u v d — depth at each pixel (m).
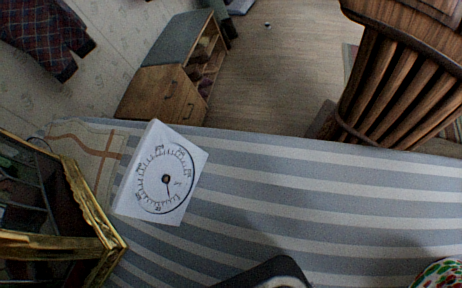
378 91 0.320
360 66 0.299
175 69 0.867
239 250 0.135
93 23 0.642
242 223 0.143
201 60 1.121
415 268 0.089
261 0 1.709
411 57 0.194
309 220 0.132
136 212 0.117
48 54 0.435
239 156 0.166
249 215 0.145
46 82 0.506
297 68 1.236
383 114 0.356
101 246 0.126
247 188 0.154
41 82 0.484
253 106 1.200
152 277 0.140
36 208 0.094
